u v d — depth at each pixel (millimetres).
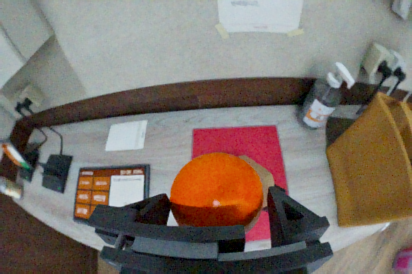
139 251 58
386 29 145
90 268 790
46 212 333
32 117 473
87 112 469
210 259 54
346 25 188
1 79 158
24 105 304
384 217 114
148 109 461
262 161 346
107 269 861
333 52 252
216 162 115
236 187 100
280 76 336
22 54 145
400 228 513
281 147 356
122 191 341
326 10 179
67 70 306
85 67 308
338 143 275
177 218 108
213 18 233
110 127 462
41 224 543
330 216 252
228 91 385
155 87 376
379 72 214
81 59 286
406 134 199
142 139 421
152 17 228
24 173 406
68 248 680
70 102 415
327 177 298
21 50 141
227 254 58
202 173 109
